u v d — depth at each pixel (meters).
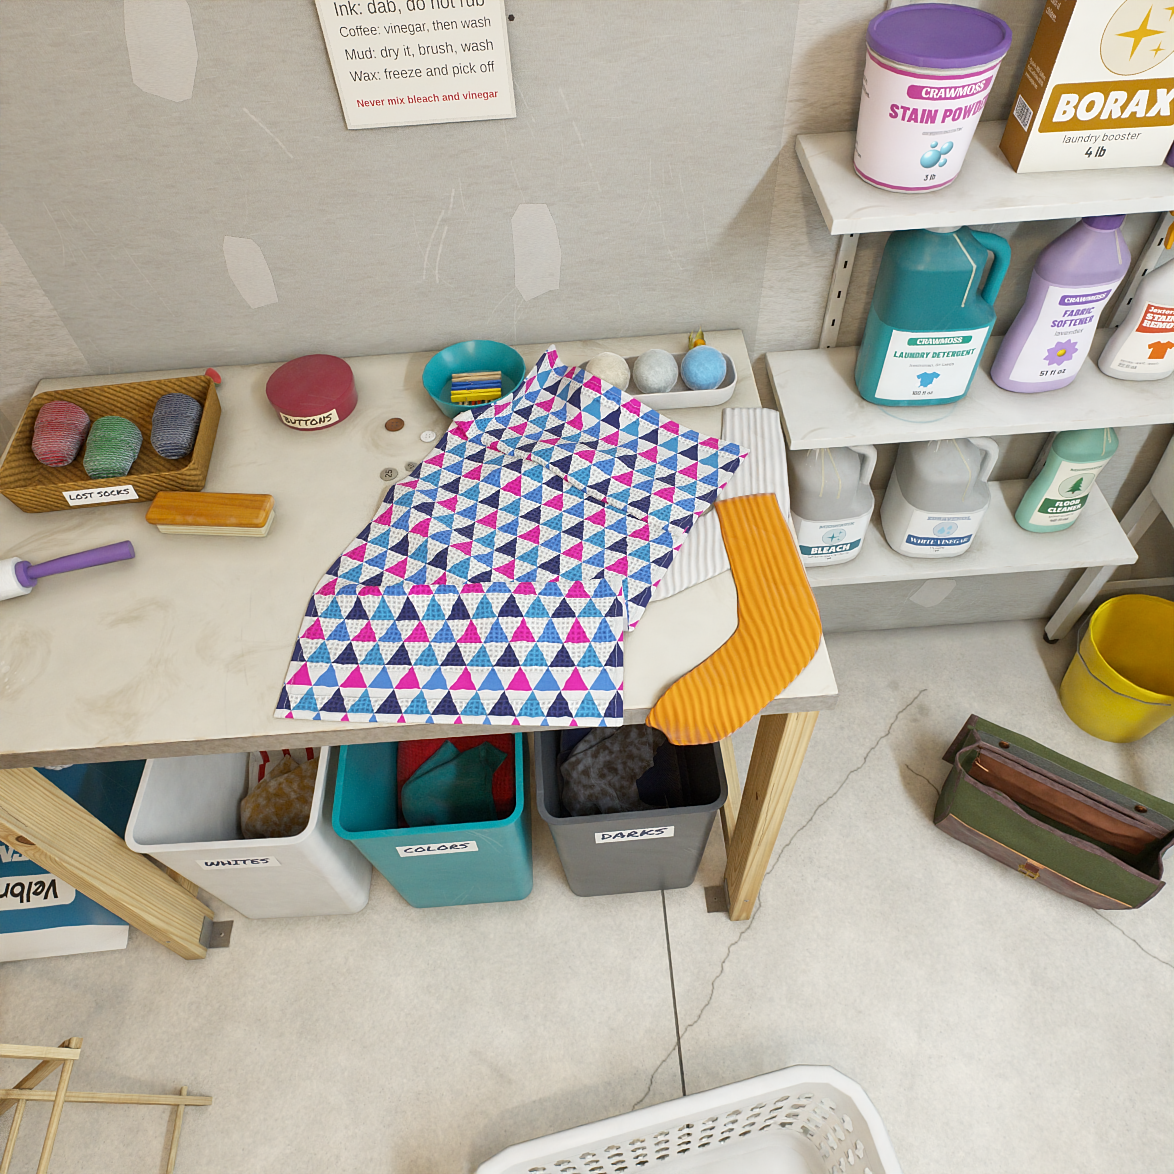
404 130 1.094
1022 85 1.005
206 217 1.169
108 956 1.691
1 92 1.034
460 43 1.011
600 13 1.003
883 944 1.642
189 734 0.958
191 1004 1.631
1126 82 0.951
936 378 1.241
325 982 1.644
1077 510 1.527
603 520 1.120
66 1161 1.486
